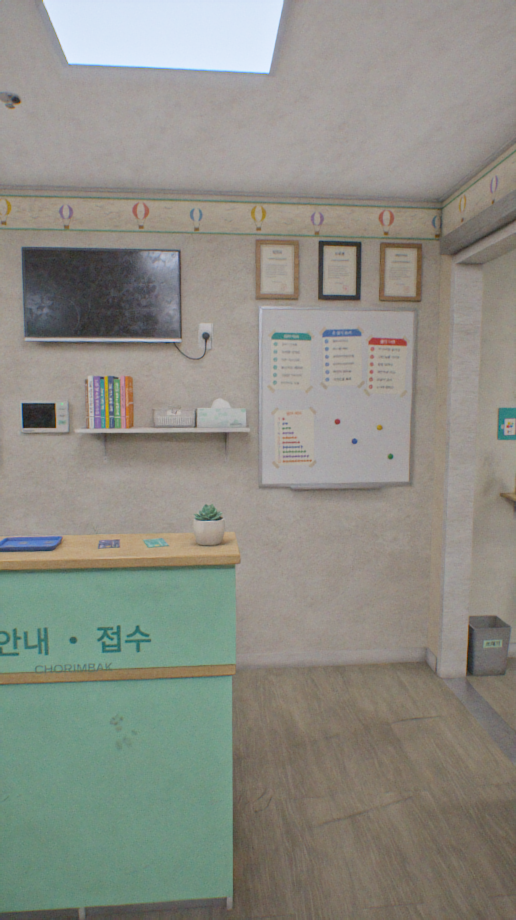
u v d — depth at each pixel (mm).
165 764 1499
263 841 1834
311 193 2748
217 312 2802
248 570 2957
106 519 2862
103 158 2337
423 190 2702
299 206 2782
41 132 2101
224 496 2903
